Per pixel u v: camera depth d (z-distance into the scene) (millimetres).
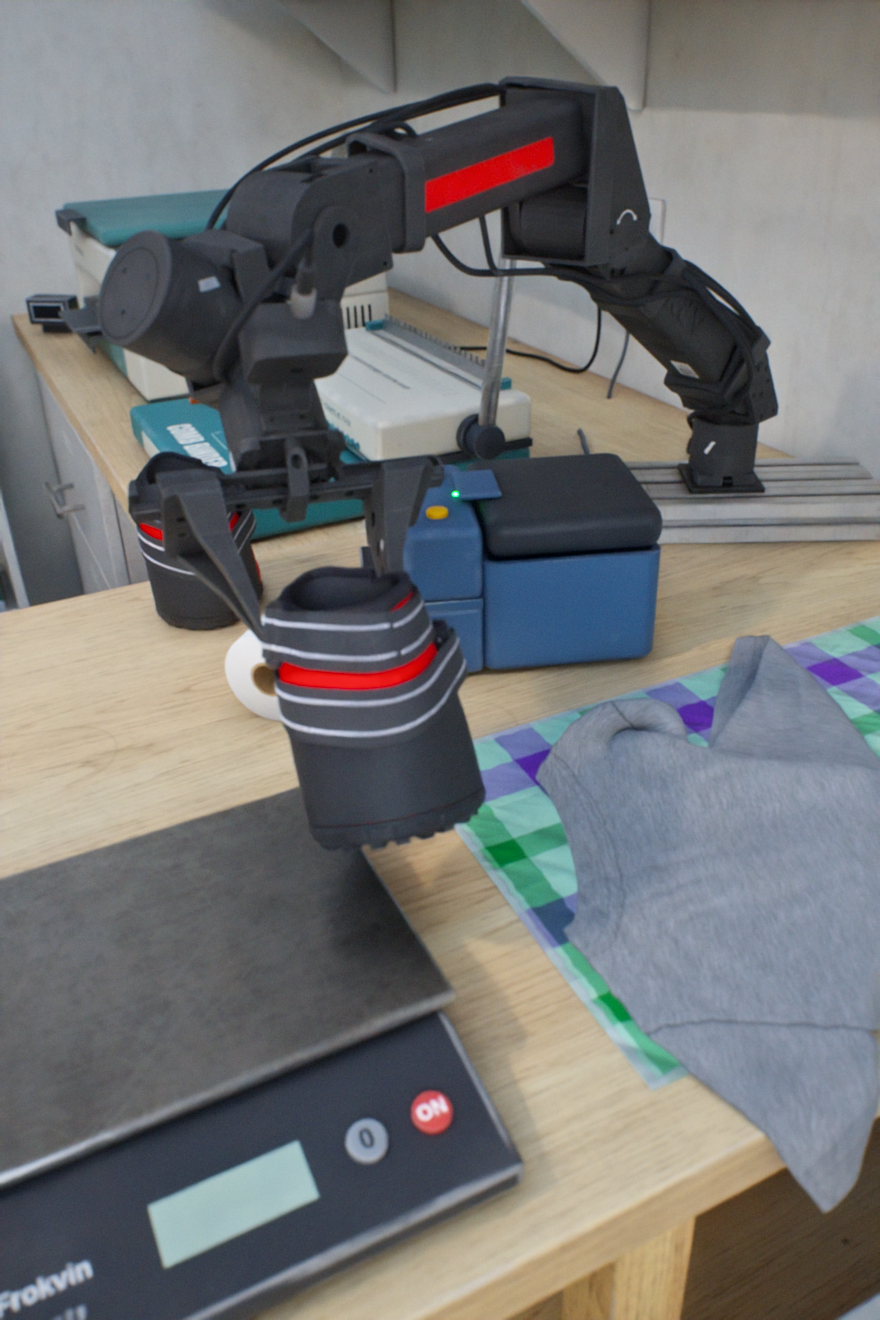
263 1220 416
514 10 1493
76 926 528
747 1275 810
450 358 1208
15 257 1957
